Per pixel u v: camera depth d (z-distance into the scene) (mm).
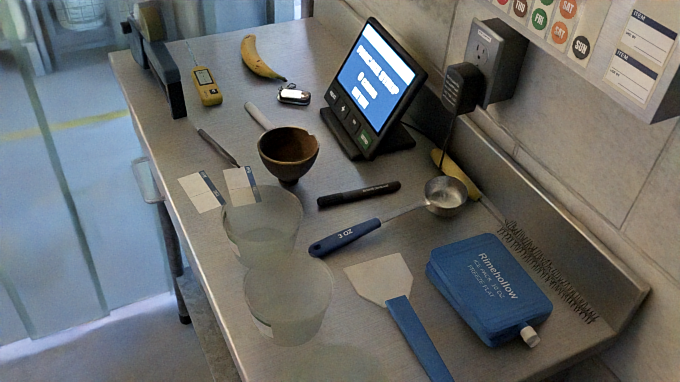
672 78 568
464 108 872
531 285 810
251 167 1006
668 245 714
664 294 739
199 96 1147
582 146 793
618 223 773
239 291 817
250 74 1213
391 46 999
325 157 1035
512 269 829
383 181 998
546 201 854
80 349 1752
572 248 832
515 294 797
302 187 976
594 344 789
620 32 605
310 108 1139
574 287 850
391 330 785
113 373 1702
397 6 1109
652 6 566
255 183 976
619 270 766
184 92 1154
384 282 837
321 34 1349
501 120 928
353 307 808
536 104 850
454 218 944
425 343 761
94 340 1776
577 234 816
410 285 836
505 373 748
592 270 809
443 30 1001
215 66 1228
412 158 1046
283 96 1140
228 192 958
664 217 709
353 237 879
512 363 759
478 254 845
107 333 1795
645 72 590
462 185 951
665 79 574
